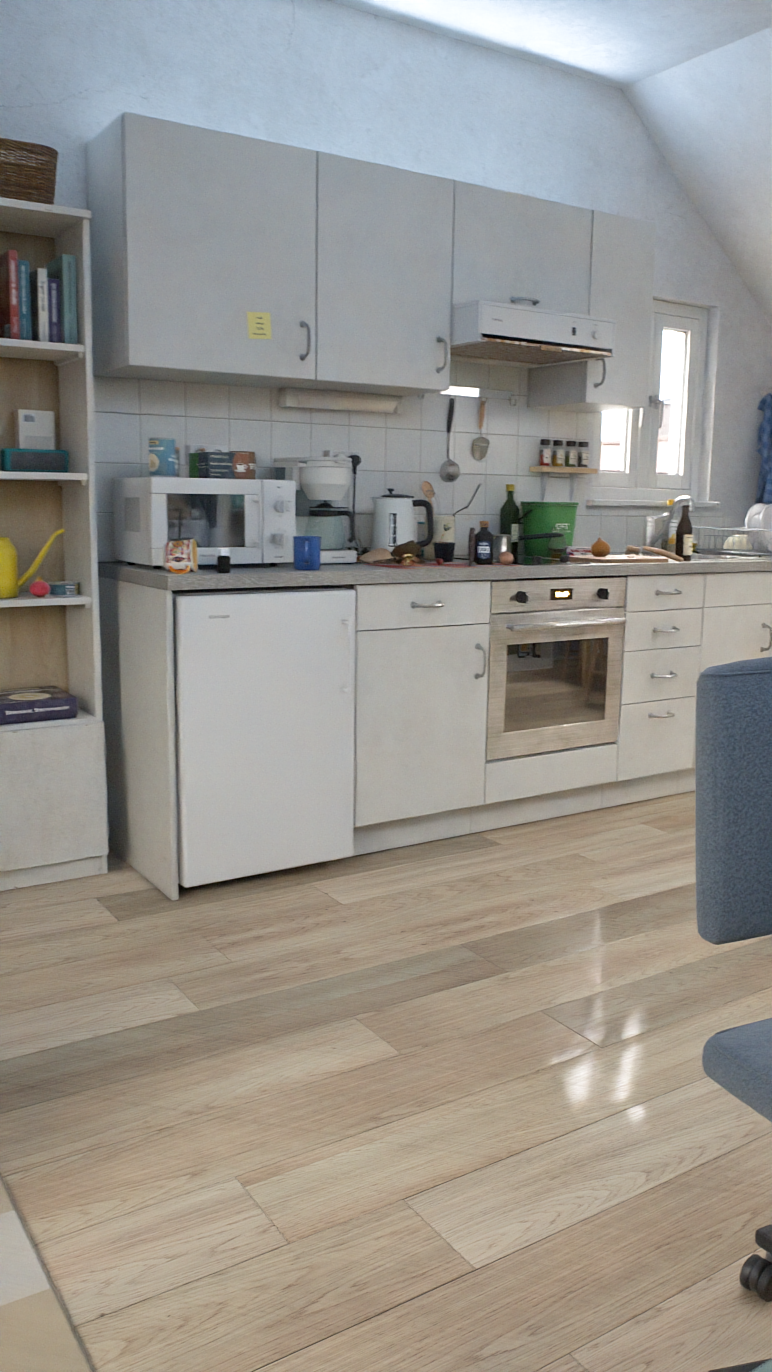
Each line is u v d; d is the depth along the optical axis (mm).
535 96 3925
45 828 3054
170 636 2867
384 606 3219
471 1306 1487
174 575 2834
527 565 3521
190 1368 1369
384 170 3273
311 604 3061
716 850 1293
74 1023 2280
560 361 3894
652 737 3937
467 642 3408
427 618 3311
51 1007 2349
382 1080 2077
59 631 3273
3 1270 1530
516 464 4127
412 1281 1534
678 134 4166
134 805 3190
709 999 2436
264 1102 1993
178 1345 1407
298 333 3203
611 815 3874
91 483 2995
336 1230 1642
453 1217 1678
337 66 3488
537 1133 1907
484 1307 1486
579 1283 1534
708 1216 1684
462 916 2910
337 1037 2241
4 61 2951
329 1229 1644
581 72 3983
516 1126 1928
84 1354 1380
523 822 3750
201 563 3079
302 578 3032
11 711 2990
